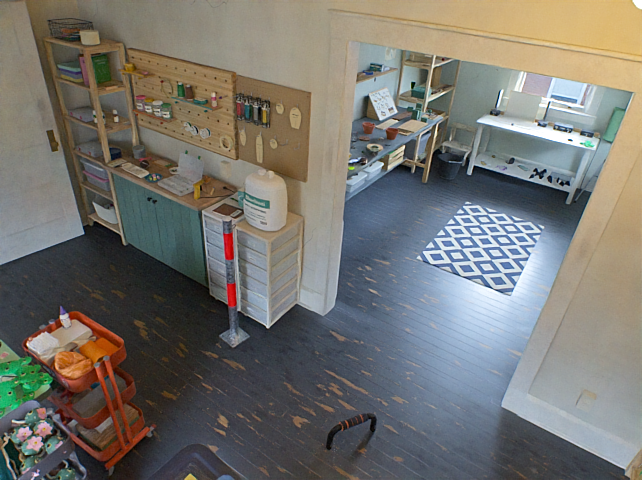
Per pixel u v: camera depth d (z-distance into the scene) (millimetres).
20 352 3016
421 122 5023
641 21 1718
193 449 1649
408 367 3132
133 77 3582
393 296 3779
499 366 3188
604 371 2418
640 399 2367
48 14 3499
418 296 3799
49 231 3991
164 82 3395
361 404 2849
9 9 3124
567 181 5566
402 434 2684
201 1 2911
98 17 3574
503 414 2845
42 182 3787
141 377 2915
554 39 1910
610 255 2152
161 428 2616
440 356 3237
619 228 2079
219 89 3102
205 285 3730
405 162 5982
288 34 2648
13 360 2030
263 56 2819
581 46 1837
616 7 1743
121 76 3727
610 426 2536
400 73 5482
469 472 2503
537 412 2764
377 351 3242
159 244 3756
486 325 3544
